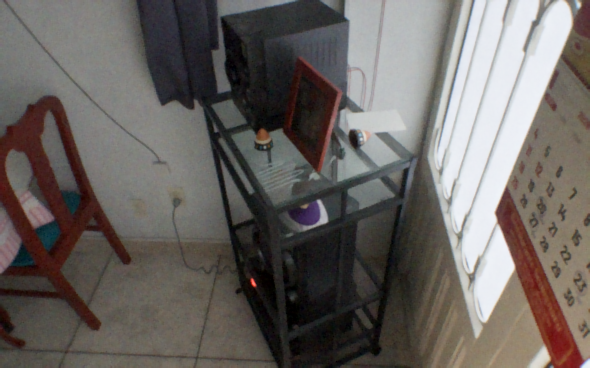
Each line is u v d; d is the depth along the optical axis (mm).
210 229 2072
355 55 1352
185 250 2183
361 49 1337
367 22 1279
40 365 1797
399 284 2011
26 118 1368
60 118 1560
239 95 1151
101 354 1821
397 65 1366
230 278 2077
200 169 1808
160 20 1214
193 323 1909
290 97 1073
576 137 605
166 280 2084
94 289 2063
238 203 1935
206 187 1879
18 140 1341
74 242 1742
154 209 2000
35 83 1571
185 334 1872
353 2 1242
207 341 1843
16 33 1441
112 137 1721
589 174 574
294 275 1284
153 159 1787
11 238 1449
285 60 1024
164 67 1316
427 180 1500
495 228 937
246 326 1887
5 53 1496
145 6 1188
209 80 1367
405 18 1263
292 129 1101
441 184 1398
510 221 816
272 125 1127
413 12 1250
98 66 1506
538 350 717
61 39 1446
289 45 1004
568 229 621
